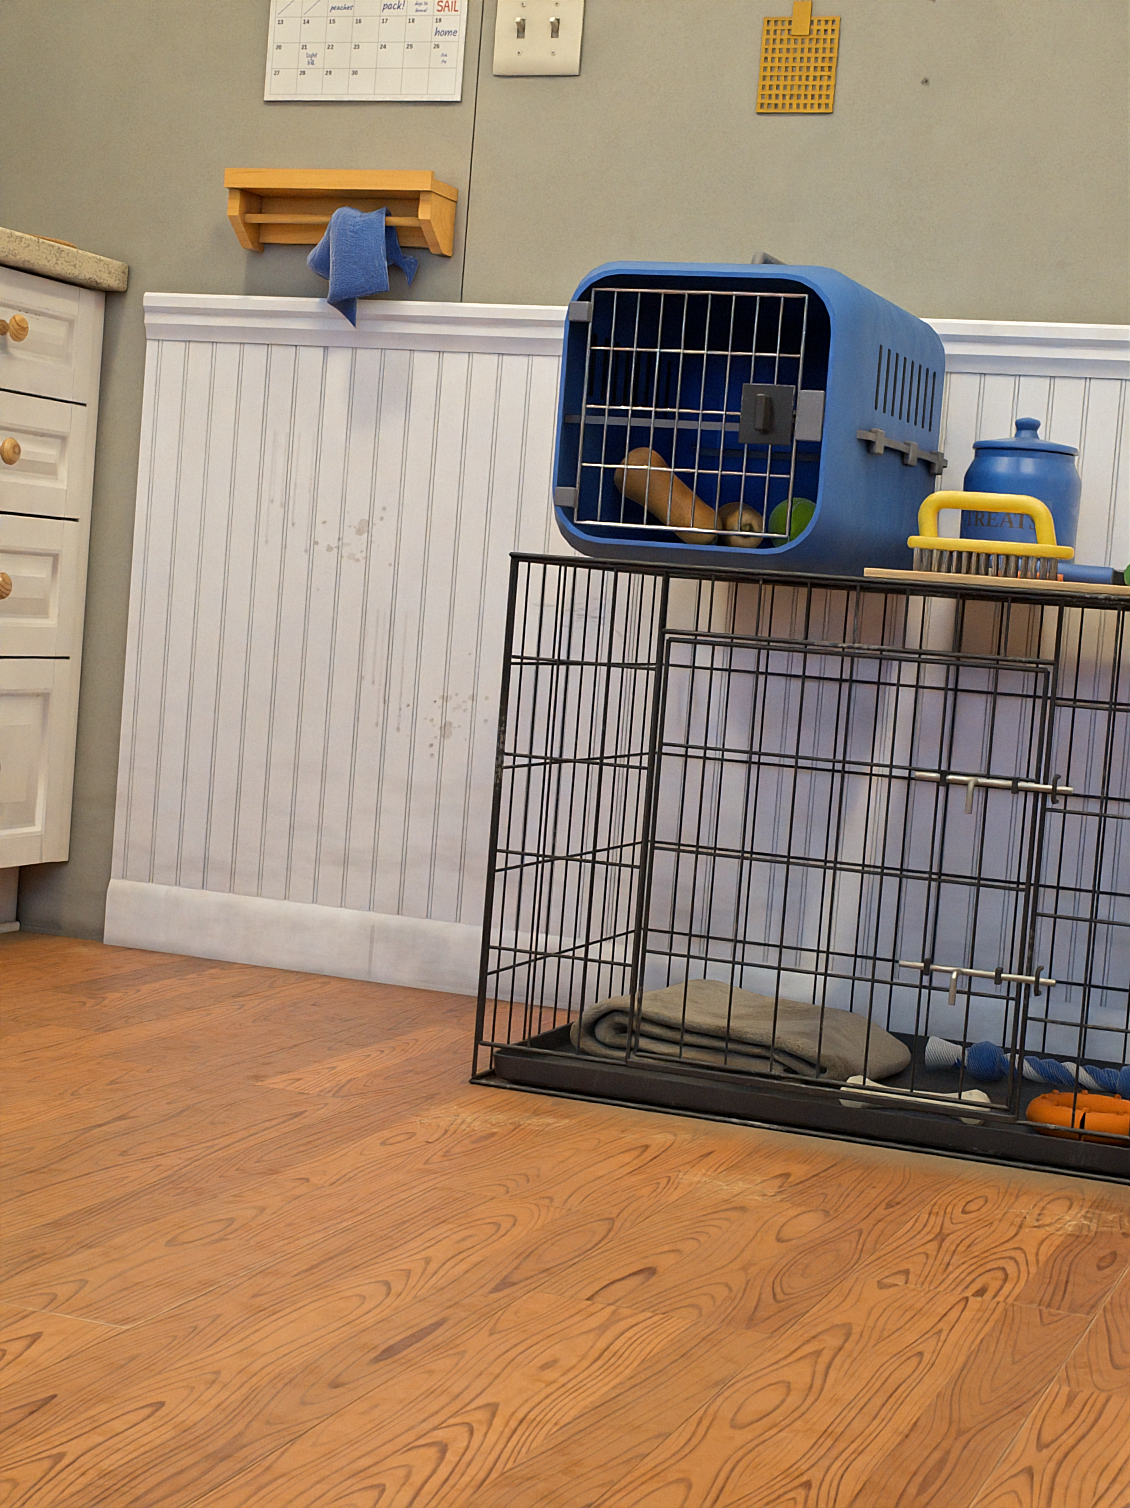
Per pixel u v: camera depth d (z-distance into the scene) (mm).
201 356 3309
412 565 3208
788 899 3040
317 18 3236
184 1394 1568
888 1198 2247
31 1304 1731
